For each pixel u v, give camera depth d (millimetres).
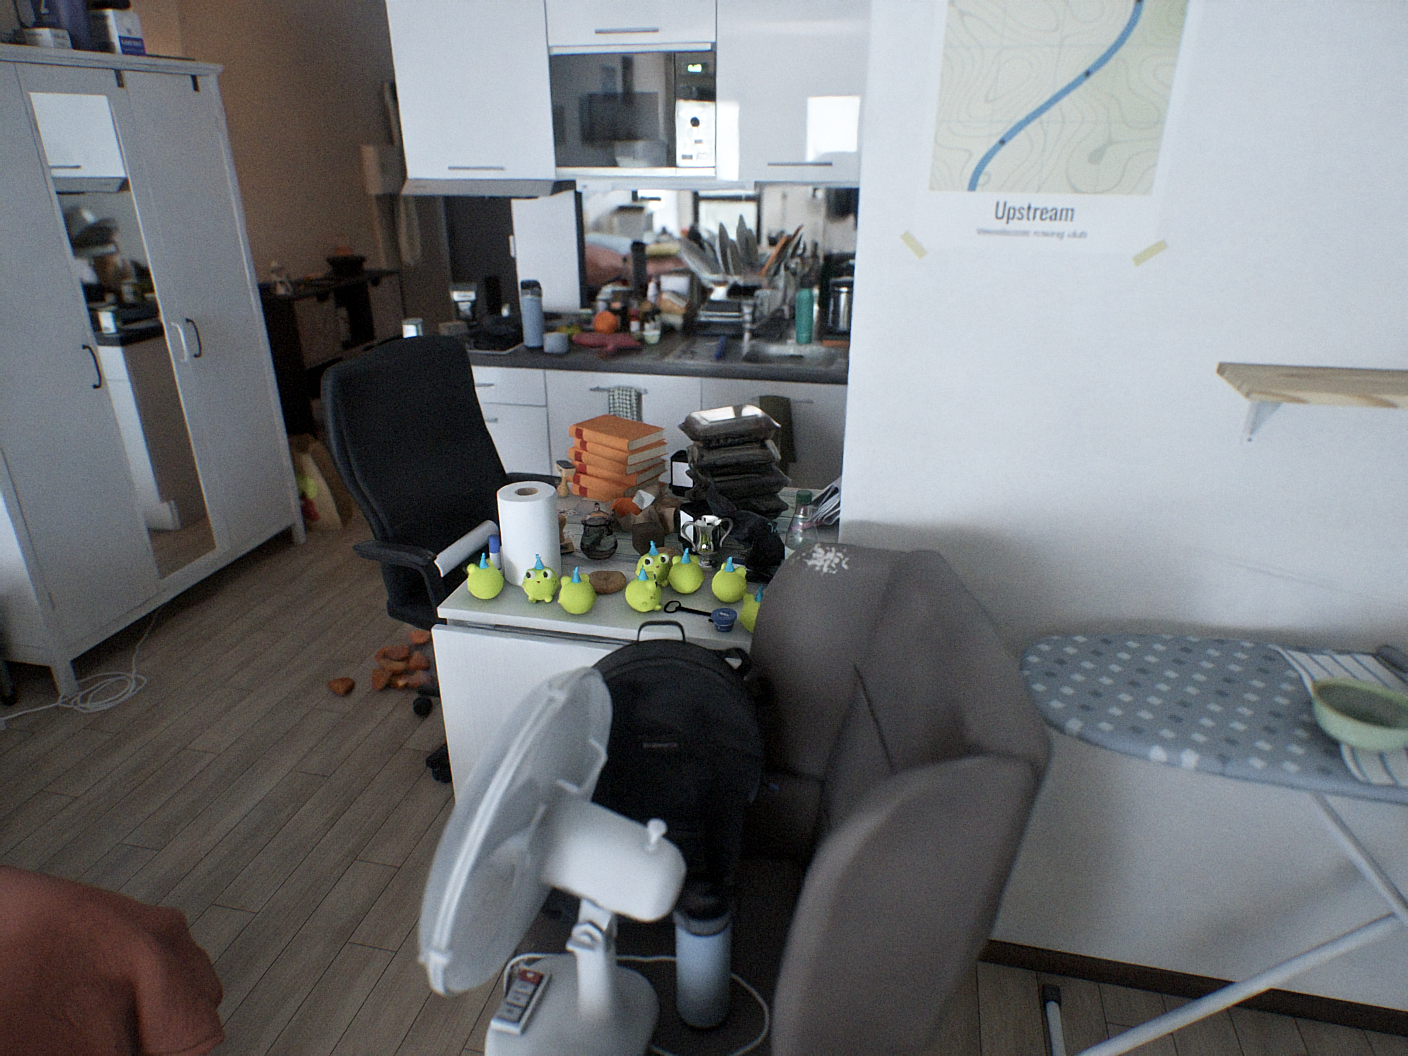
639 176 3313
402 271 5695
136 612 3205
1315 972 1832
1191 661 1464
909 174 1431
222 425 3531
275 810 2465
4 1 3133
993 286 1467
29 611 2863
